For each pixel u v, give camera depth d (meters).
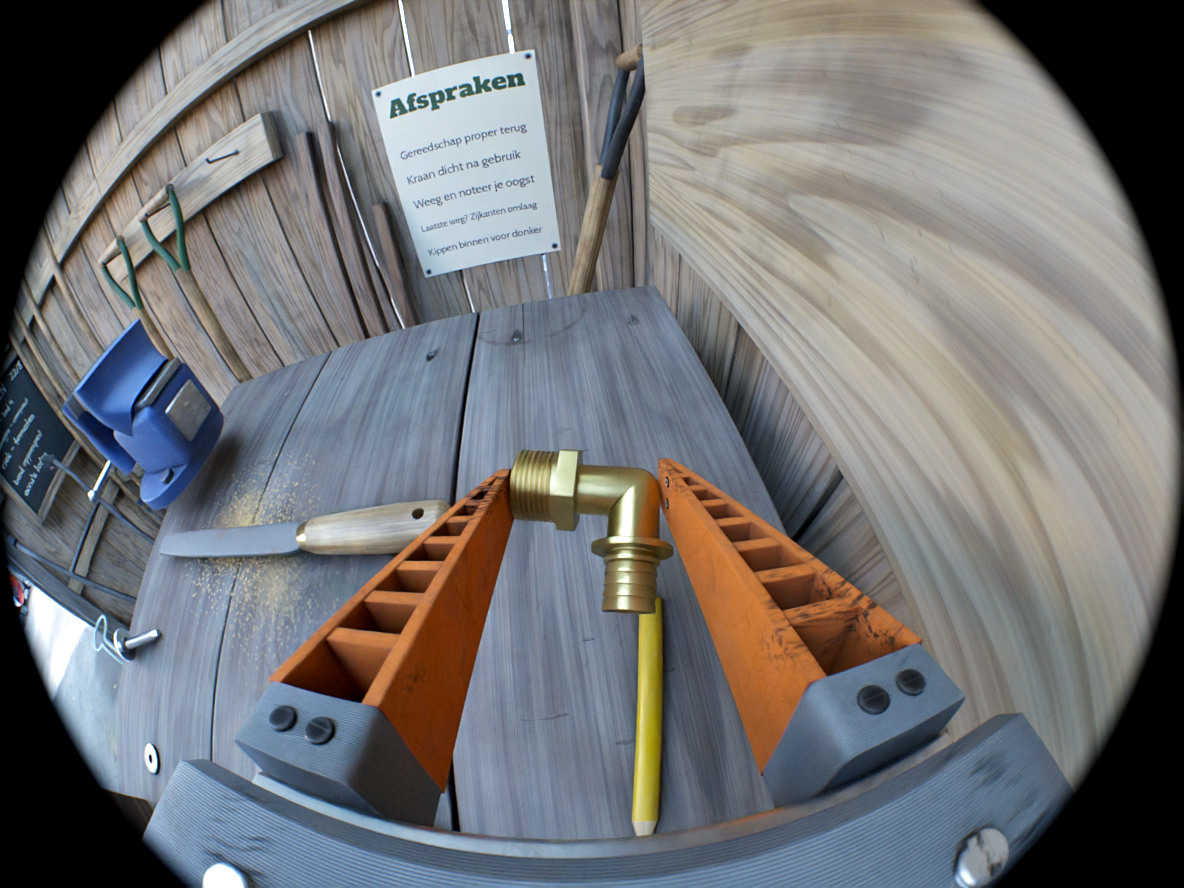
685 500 0.100
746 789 0.120
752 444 0.346
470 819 0.118
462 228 0.656
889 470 0.103
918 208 0.064
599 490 0.128
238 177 0.395
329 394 0.335
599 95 0.447
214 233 0.481
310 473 0.267
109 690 0.580
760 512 0.215
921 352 0.081
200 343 0.658
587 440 0.263
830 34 0.055
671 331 0.341
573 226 0.693
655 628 0.173
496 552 0.106
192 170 0.329
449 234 0.660
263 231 0.531
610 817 0.119
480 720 0.153
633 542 0.113
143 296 0.483
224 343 0.583
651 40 0.177
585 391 0.296
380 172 0.529
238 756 0.118
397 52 0.357
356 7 0.252
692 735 0.142
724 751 0.134
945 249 0.061
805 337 0.141
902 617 0.155
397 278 0.657
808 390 0.147
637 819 0.113
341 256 0.593
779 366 0.167
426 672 0.051
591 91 0.441
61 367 0.414
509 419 0.283
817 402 0.141
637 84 0.308
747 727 0.053
